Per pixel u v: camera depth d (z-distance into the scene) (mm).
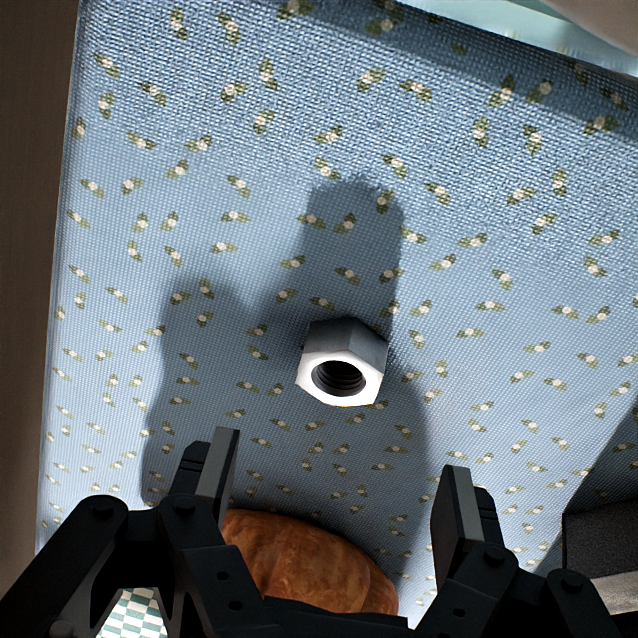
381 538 410
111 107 258
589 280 273
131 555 188
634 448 329
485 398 323
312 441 362
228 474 214
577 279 274
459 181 255
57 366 359
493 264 276
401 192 262
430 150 249
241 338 323
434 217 267
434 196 261
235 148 261
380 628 169
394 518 395
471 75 231
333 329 302
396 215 269
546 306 285
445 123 242
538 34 152
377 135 249
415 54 229
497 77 231
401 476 369
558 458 342
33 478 1433
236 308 312
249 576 168
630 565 331
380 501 386
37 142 839
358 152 254
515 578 197
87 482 422
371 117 245
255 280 300
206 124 257
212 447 222
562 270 273
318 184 266
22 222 884
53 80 819
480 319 295
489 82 231
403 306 297
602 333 289
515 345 301
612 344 292
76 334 339
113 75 249
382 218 271
